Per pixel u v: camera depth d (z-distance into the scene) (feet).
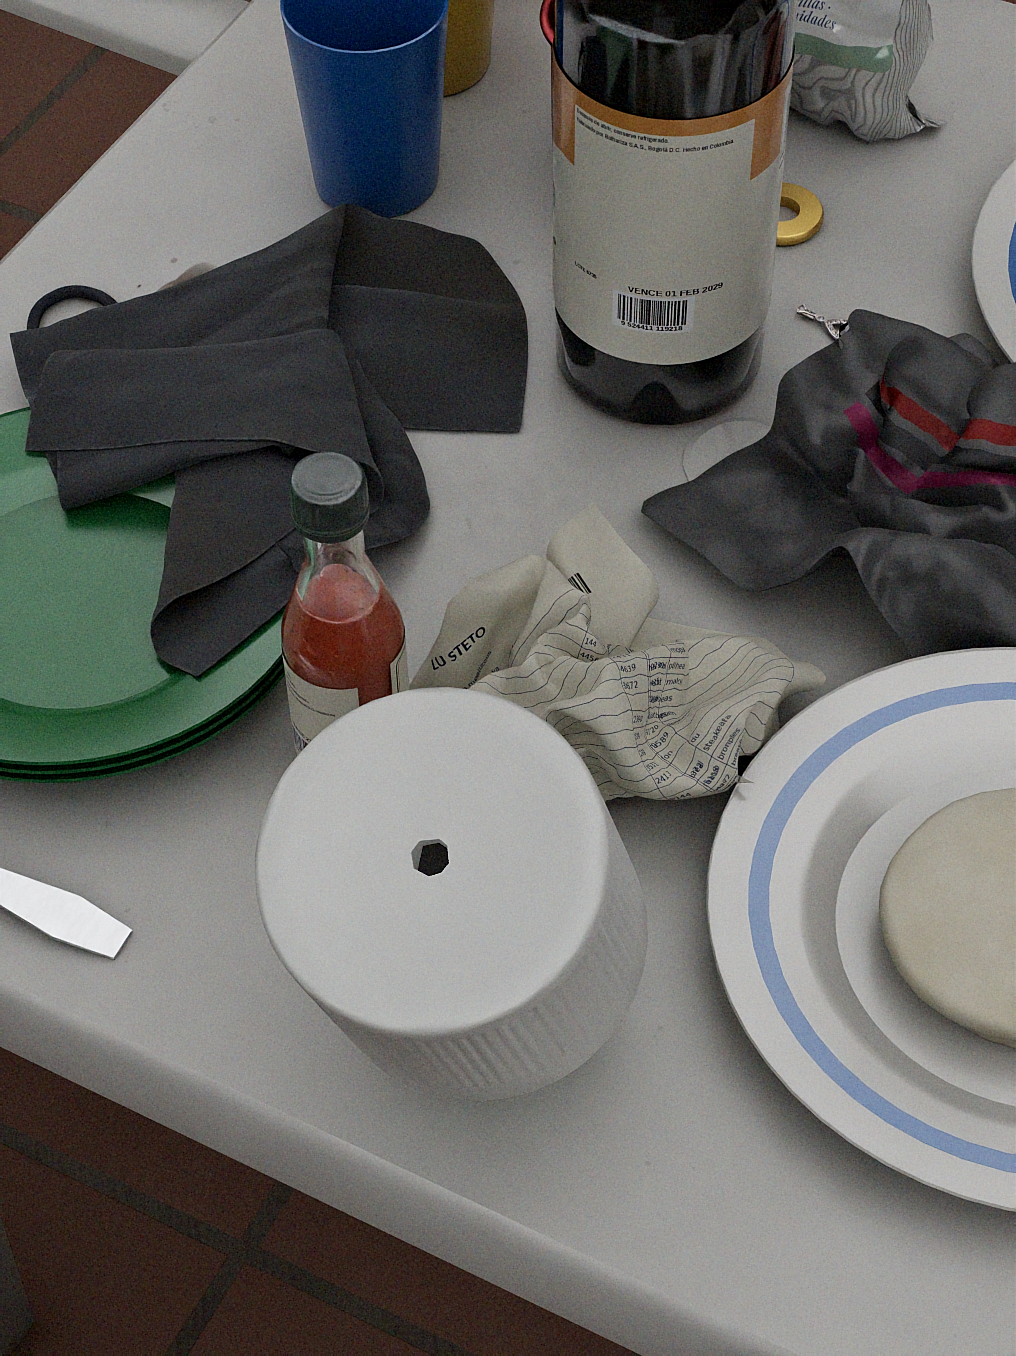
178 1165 5.346
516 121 3.867
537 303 3.601
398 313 3.499
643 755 2.909
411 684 3.104
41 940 2.910
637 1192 2.695
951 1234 2.660
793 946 2.835
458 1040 2.331
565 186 3.190
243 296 3.523
